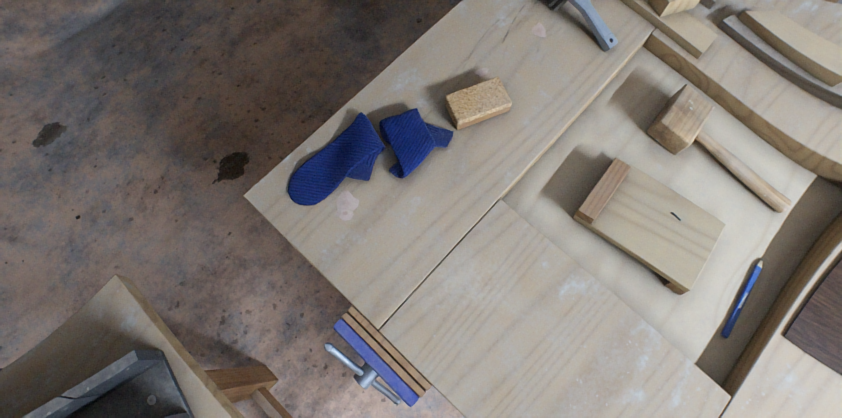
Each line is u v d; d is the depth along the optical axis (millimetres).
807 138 803
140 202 1652
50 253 1589
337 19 1911
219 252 1592
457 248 737
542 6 894
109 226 1622
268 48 1865
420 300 711
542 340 692
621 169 781
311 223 751
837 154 792
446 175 779
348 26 1899
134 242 1603
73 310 1523
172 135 1739
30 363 679
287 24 1904
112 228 1620
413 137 773
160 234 1613
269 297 1542
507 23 880
